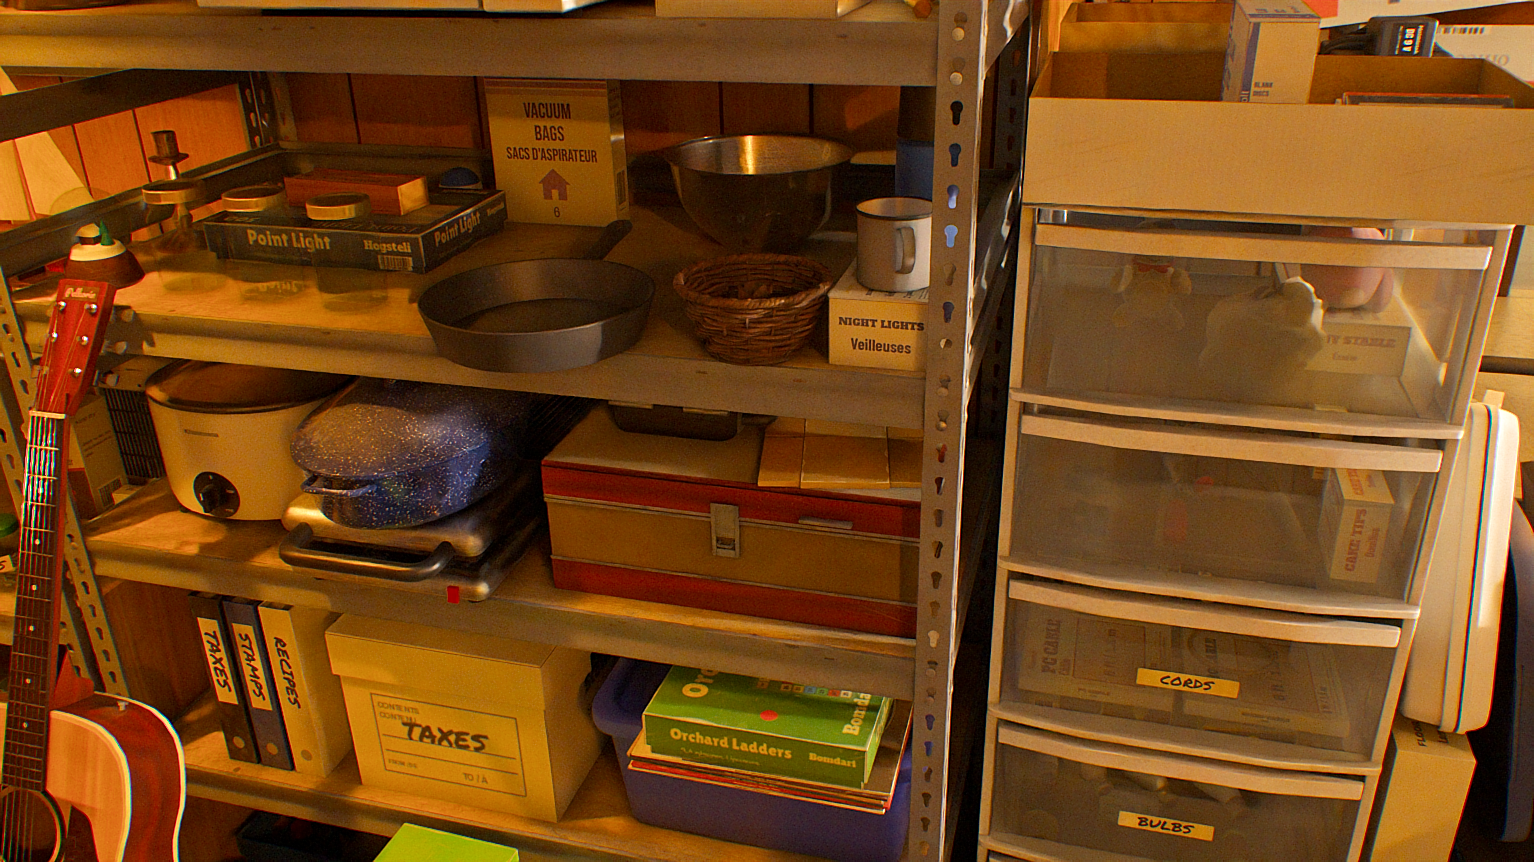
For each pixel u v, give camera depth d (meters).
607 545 1.464
